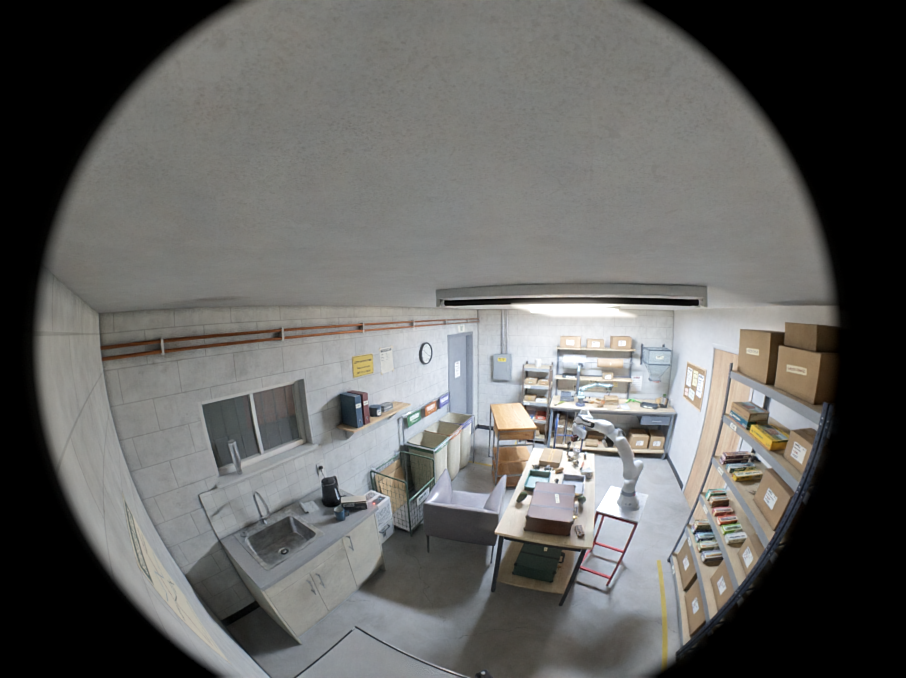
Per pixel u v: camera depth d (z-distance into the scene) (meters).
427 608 1.633
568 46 0.068
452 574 2.044
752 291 0.679
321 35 0.063
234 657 0.430
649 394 4.084
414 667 0.474
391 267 0.702
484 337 5.536
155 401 1.059
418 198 0.278
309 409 2.147
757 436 0.905
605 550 2.018
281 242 0.389
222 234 0.299
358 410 2.378
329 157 0.178
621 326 4.268
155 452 1.011
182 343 1.236
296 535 1.687
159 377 1.094
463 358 5.259
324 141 0.155
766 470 0.746
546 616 1.409
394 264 0.663
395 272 0.786
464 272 0.818
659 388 3.983
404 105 0.126
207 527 1.209
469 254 0.570
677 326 3.603
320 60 0.079
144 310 1.000
